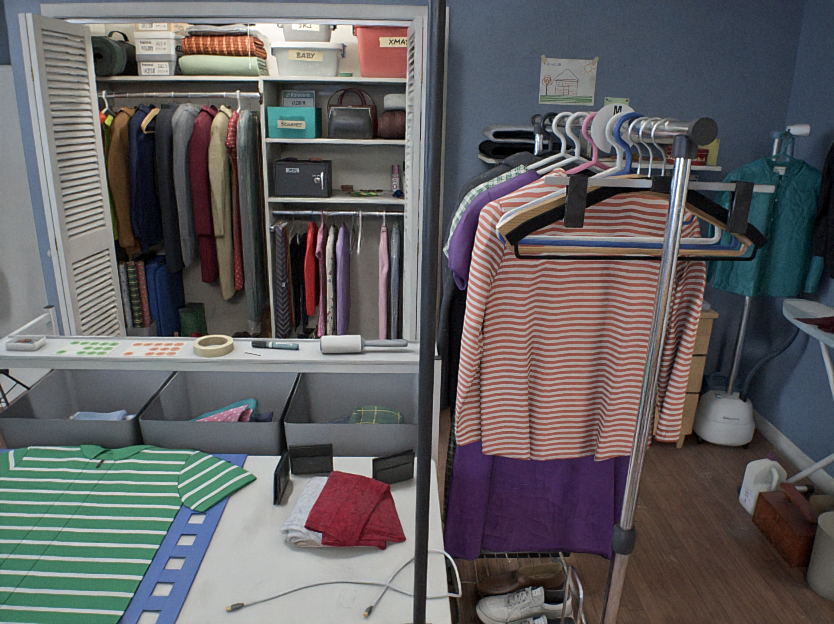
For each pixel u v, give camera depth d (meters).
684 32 2.875
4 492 1.342
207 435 1.592
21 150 3.482
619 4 2.827
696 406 2.935
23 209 3.583
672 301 1.294
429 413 0.867
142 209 3.276
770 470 2.485
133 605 1.053
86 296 2.958
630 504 0.982
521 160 1.553
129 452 1.515
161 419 1.726
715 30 2.876
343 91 3.500
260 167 3.392
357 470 1.506
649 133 0.910
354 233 3.776
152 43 3.214
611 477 1.556
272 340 1.653
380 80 3.221
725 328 3.378
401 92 3.657
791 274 2.698
